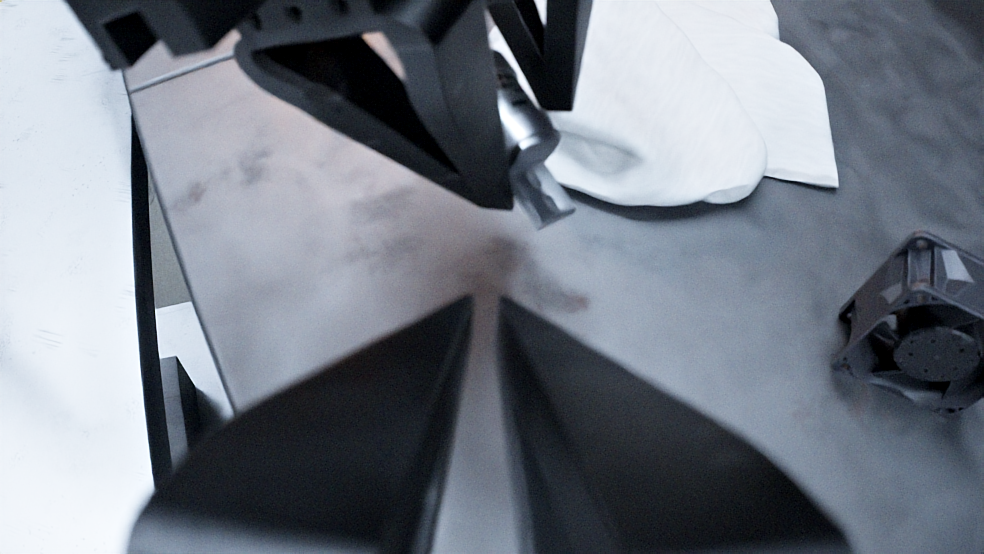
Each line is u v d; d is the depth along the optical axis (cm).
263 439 6.3
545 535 9.1
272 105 28.5
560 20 18.6
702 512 5.6
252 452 6.1
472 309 11.8
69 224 43.6
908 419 24.4
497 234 26.4
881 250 28.4
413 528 9.1
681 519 5.5
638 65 29.5
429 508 9.3
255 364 22.8
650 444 6.9
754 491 6.0
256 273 24.5
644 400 7.9
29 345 39.0
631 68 29.2
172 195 25.8
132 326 40.6
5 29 52.8
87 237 43.3
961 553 21.8
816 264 27.5
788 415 24.0
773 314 26.0
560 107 20.8
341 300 24.4
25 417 36.7
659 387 8.3
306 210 26.1
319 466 6.0
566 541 9.1
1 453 35.4
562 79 20.0
